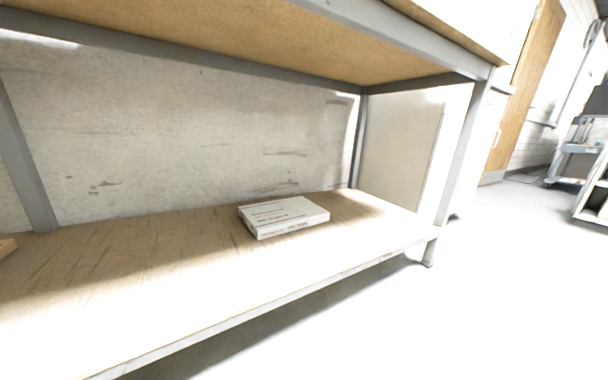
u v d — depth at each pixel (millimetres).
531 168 4034
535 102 2951
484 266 963
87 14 503
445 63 535
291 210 823
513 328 657
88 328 363
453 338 611
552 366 553
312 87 1071
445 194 815
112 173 761
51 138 656
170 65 751
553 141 4290
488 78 662
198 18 486
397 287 797
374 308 696
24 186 581
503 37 1920
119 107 716
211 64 729
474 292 798
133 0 428
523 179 3167
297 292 503
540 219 1589
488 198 2049
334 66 795
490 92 1083
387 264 930
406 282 827
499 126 2224
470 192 1379
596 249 1189
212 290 461
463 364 543
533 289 835
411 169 1090
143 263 530
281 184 1157
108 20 528
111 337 351
